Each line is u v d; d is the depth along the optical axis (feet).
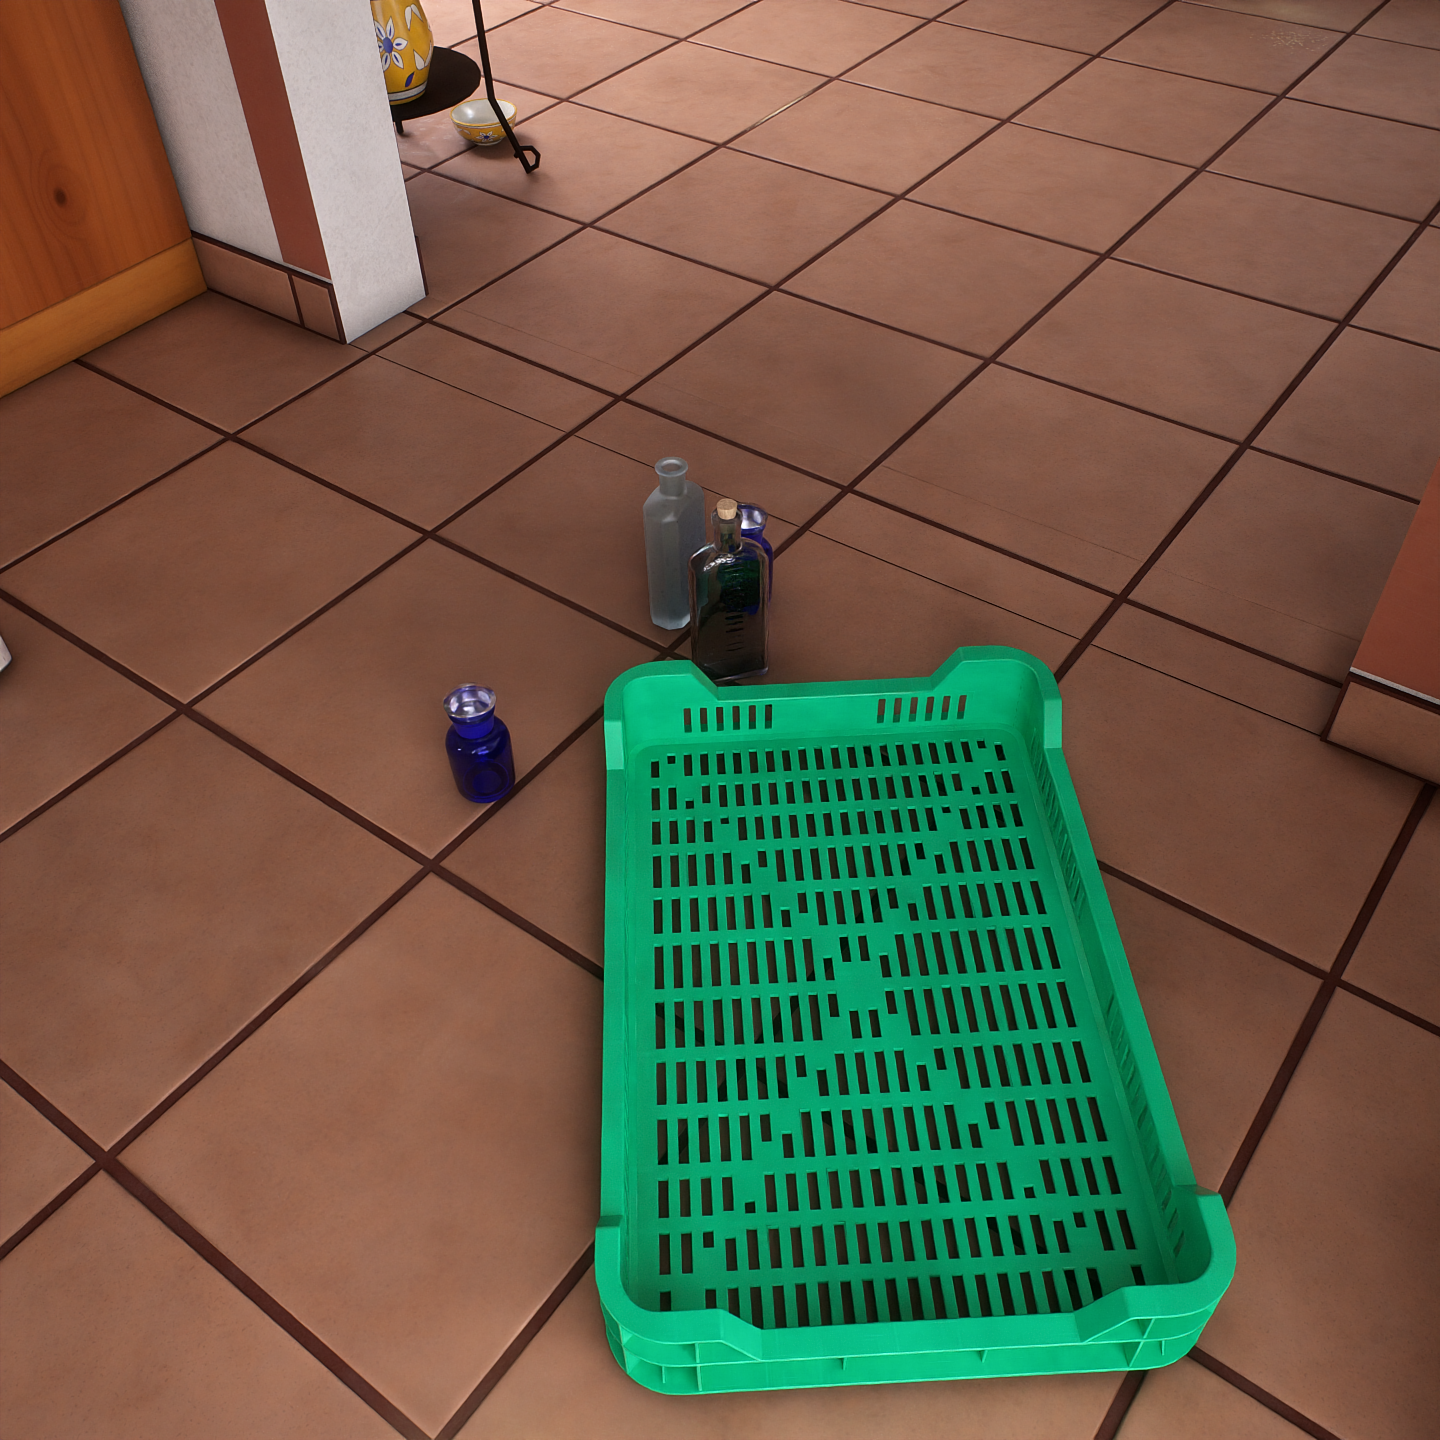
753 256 6.531
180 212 6.110
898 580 4.834
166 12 5.429
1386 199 6.793
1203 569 4.841
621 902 3.617
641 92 7.944
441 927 3.822
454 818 4.102
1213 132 7.392
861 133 7.486
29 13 5.256
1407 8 8.585
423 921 3.837
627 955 3.628
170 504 5.233
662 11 8.861
